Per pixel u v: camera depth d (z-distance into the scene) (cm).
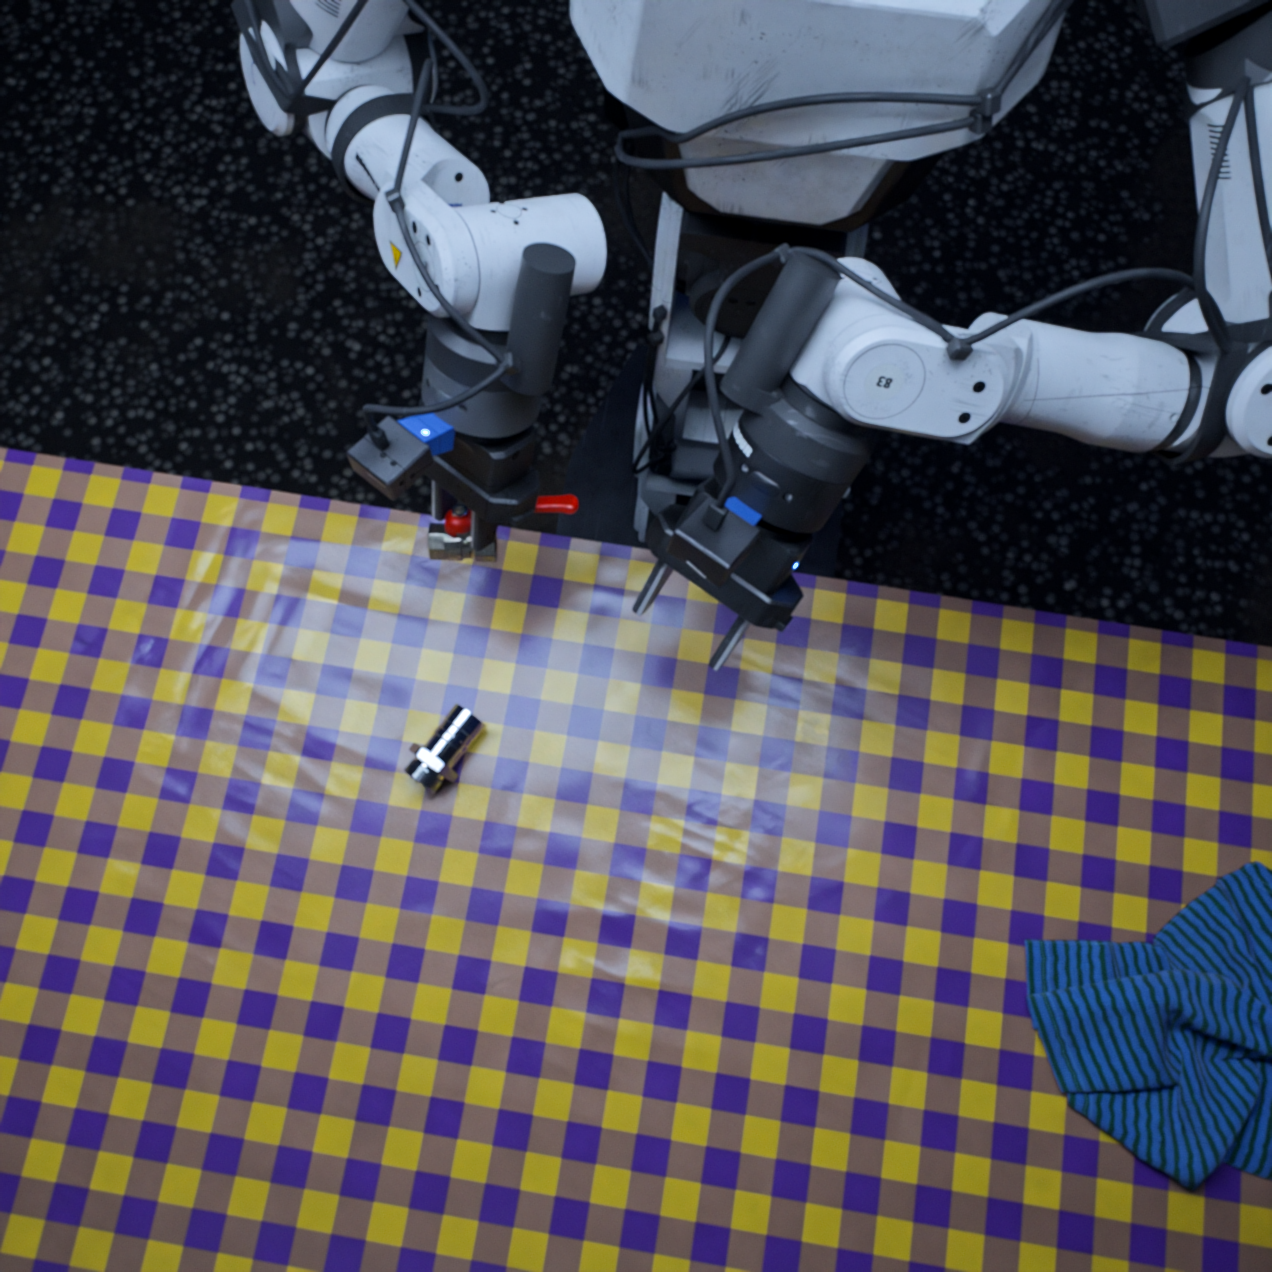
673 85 61.9
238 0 77.8
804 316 64.8
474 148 210.3
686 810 100.1
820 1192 92.4
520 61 215.0
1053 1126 93.5
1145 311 201.4
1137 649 103.5
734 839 99.4
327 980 96.6
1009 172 208.5
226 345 200.5
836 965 96.8
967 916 97.7
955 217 206.2
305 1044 95.4
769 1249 91.3
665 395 107.6
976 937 97.3
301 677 103.2
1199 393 68.3
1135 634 103.9
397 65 80.9
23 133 211.5
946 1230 91.6
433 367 74.9
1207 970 96.2
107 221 206.7
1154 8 56.1
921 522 191.7
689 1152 93.2
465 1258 91.3
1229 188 62.4
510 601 104.9
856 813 99.9
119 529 106.8
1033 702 102.3
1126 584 188.9
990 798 100.2
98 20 217.7
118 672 103.4
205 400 197.8
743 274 62.7
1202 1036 94.2
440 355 73.5
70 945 97.4
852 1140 93.3
